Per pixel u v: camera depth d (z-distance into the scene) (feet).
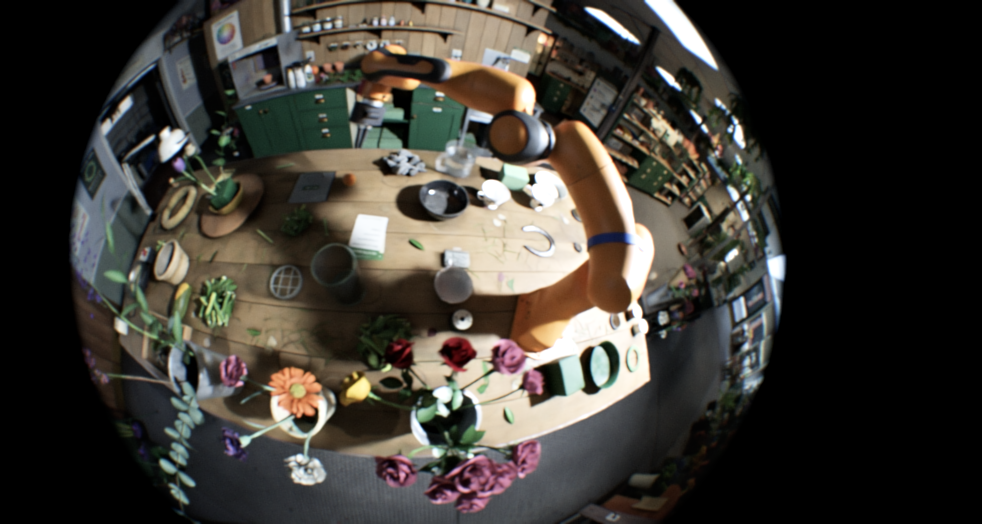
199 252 1.830
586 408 1.547
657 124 6.202
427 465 0.786
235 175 2.479
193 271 1.705
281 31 3.225
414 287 2.017
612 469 2.753
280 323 1.681
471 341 1.834
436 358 1.735
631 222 0.877
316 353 1.619
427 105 5.346
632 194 9.257
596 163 0.903
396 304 1.921
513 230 2.484
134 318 1.074
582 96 11.320
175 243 1.493
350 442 1.298
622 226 0.892
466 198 2.393
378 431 1.383
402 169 2.525
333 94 4.733
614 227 0.920
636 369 1.711
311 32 3.830
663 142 7.027
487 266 2.210
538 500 2.622
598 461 3.029
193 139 6.210
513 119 0.960
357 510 2.384
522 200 2.762
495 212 2.582
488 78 1.060
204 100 5.817
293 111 4.929
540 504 2.536
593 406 1.553
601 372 1.730
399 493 2.791
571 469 3.035
